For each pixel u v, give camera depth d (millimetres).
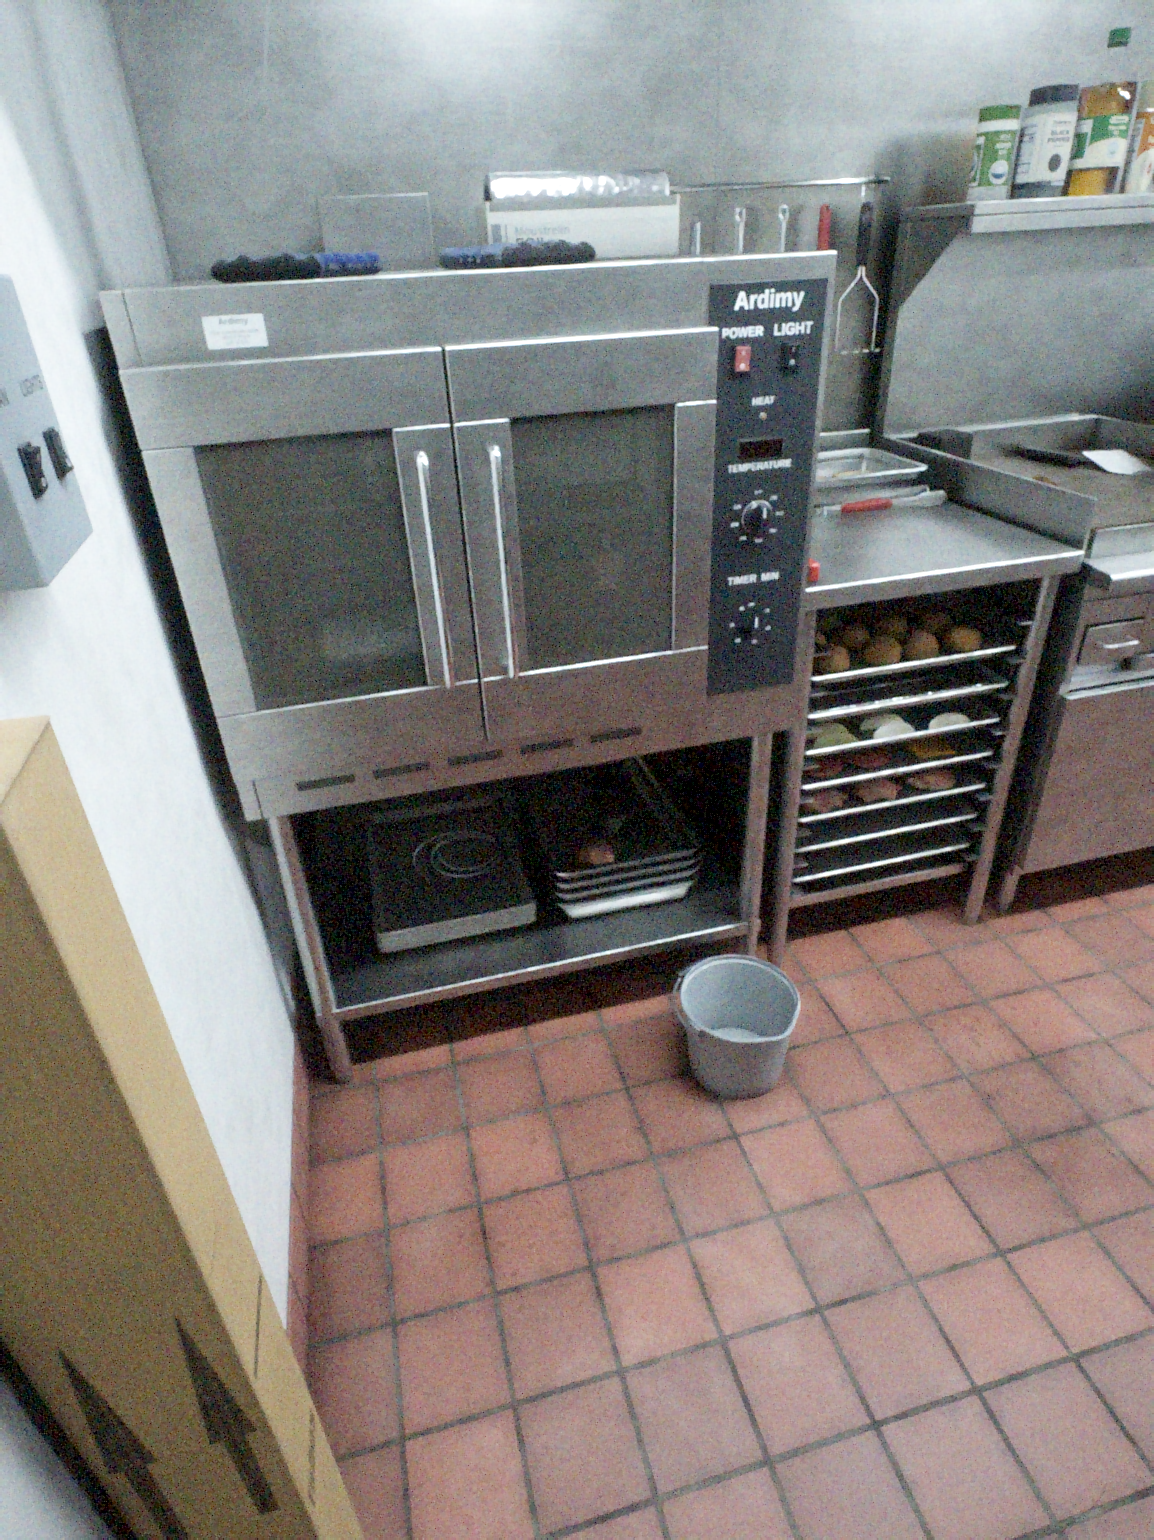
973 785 1932
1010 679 1794
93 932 425
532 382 1147
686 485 1265
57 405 915
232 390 1066
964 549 1657
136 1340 517
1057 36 1941
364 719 1313
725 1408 1243
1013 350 2174
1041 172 1846
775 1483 1165
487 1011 1914
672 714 1499
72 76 1231
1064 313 2161
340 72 1662
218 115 1648
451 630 1281
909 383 2147
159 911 970
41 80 1068
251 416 1084
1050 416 2286
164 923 981
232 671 1229
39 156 1005
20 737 394
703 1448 1203
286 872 1490
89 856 436
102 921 439
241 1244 596
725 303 1200
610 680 1386
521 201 1415
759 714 1544
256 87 1642
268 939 1607
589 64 1753
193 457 1090
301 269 1114
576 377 1158
